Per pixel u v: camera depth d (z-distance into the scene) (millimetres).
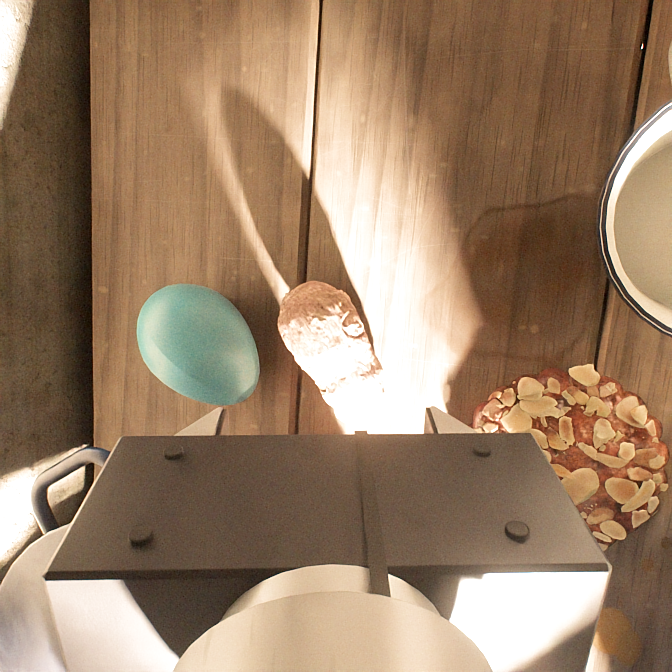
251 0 326
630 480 278
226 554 147
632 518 280
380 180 314
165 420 393
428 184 305
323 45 315
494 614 150
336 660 107
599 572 145
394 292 321
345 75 313
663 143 246
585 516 287
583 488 283
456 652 119
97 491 169
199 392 320
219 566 143
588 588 147
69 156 396
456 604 148
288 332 303
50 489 420
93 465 456
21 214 369
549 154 282
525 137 285
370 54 306
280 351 353
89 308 431
